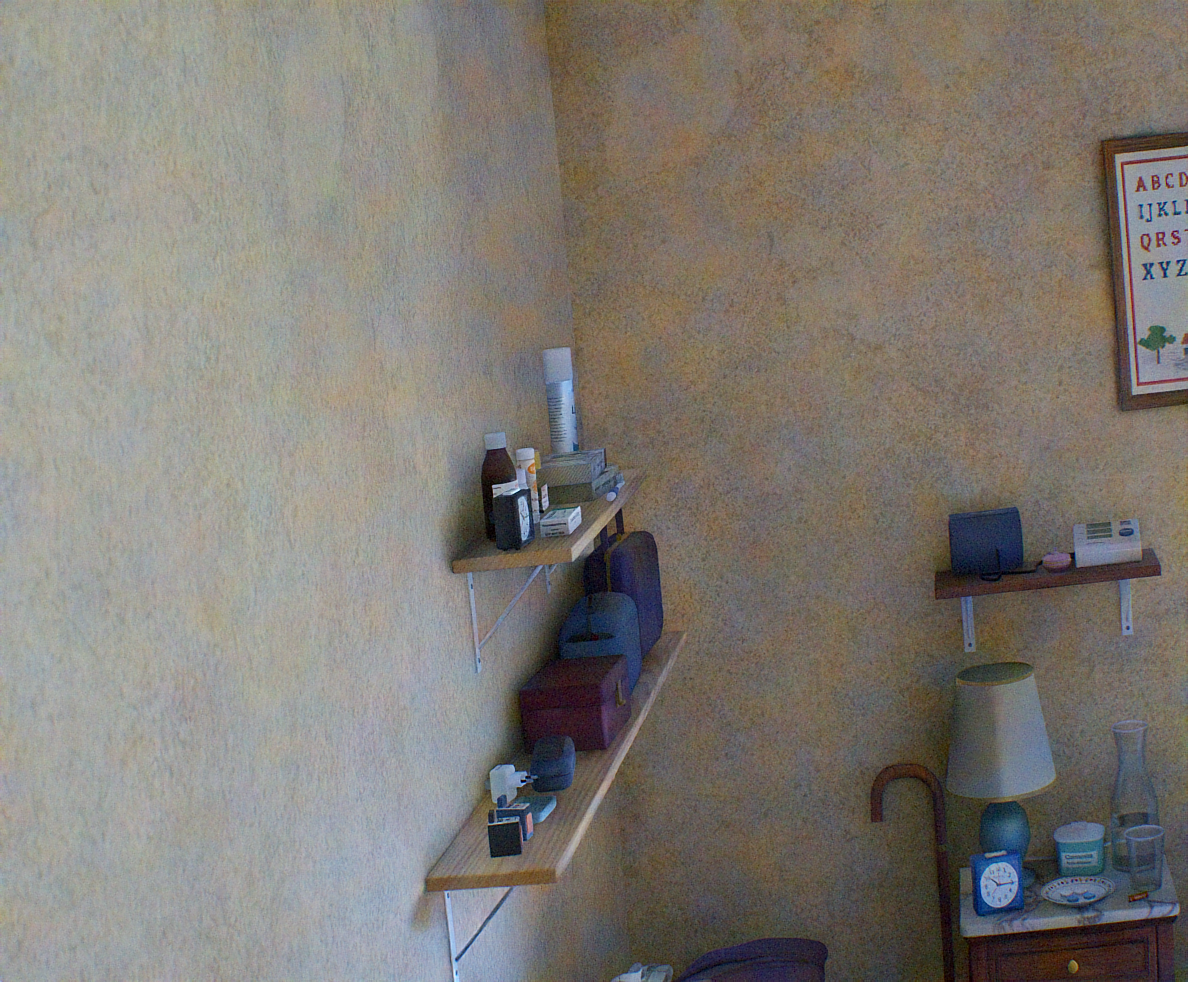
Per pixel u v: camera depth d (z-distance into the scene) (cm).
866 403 418.7
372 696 269.2
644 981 354.6
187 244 215.6
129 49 203.0
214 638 215.1
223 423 222.5
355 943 253.6
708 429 424.6
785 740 428.6
